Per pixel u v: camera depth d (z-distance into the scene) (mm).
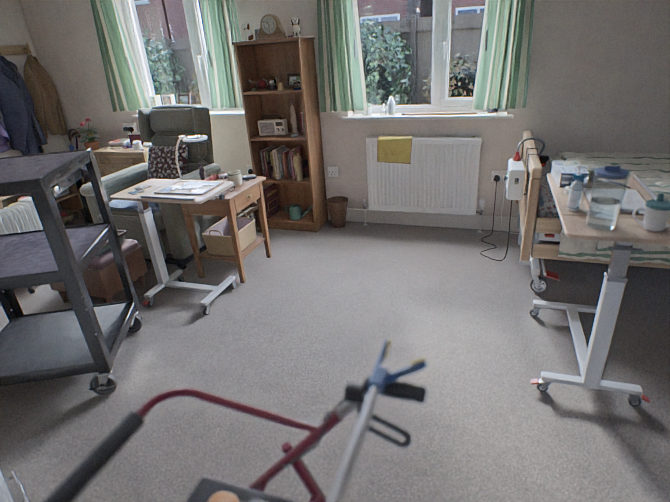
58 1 3864
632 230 1530
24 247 2036
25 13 4026
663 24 2636
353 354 2228
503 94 3011
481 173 3367
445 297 2659
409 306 2595
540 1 2782
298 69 3425
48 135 4378
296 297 2770
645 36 2689
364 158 3610
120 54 3763
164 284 2851
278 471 957
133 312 2395
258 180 3005
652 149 2939
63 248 1721
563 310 2456
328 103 3383
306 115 3296
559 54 2874
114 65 3835
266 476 981
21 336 2211
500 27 2839
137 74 3851
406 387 743
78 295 1813
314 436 867
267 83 3499
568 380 1836
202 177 3003
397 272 2983
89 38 3929
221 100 3676
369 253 3277
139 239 3087
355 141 3571
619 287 1597
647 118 2872
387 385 752
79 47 4003
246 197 2911
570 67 2886
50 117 4249
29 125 4021
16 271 1801
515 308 2505
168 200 2335
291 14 3297
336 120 3545
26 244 2070
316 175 3586
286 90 3277
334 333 2400
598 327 1689
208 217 3358
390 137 3370
